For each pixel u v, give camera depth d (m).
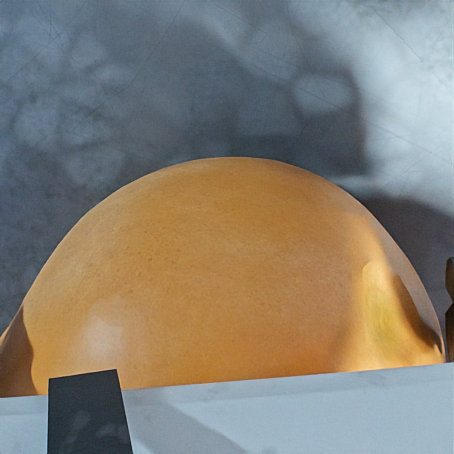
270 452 0.095
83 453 0.088
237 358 0.133
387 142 0.182
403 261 0.162
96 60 0.181
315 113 0.181
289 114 0.181
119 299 0.137
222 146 0.185
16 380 0.153
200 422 0.100
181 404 0.103
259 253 0.138
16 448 0.098
